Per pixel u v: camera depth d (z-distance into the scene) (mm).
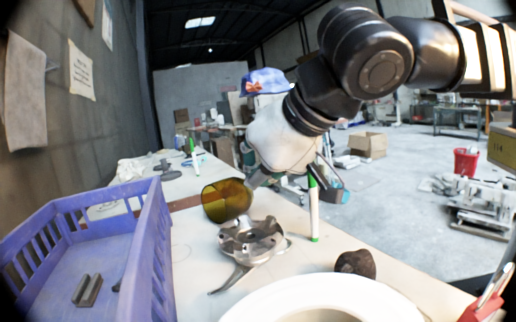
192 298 203
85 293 163
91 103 756
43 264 189
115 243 313
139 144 2185
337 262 198
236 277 238
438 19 129
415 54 124
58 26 383
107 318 149
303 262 249
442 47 117
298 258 259
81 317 138
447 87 148
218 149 2889
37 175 298
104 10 897
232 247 242
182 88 6615
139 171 686
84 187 564
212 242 323
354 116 190
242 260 251
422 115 5793
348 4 138
